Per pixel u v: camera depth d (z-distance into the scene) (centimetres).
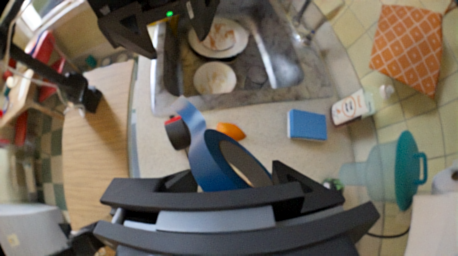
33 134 86.4
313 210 6.6
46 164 92.3
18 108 35.5
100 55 127.3
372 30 26.6
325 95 45.0
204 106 38.6
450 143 9.8
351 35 34.8
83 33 88.3
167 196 5.4
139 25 7.7
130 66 54.9
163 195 5.5
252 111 40.5
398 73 19.2
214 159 9.2
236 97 40.4
